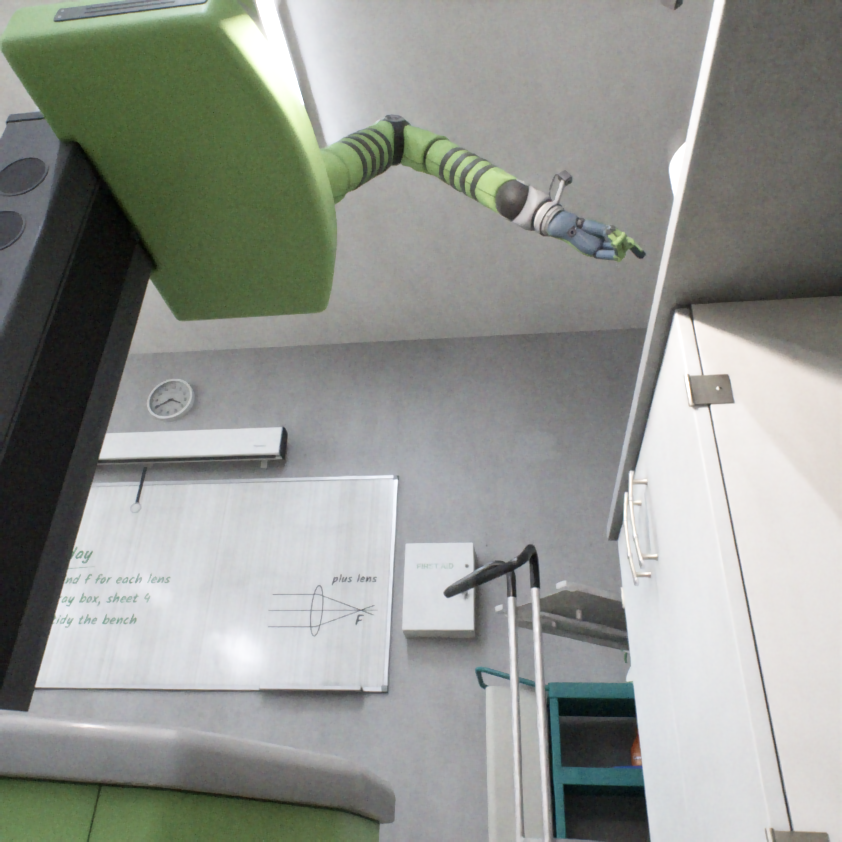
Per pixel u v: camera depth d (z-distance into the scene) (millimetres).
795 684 733
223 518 4461
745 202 833
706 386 914
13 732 449
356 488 4446
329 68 3313
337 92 3413
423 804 3554
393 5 3061
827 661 740
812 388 895
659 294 976
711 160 786
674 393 1007
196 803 486
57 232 949
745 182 809
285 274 1200
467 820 3496
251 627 4095
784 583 784
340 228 4136
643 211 3949
